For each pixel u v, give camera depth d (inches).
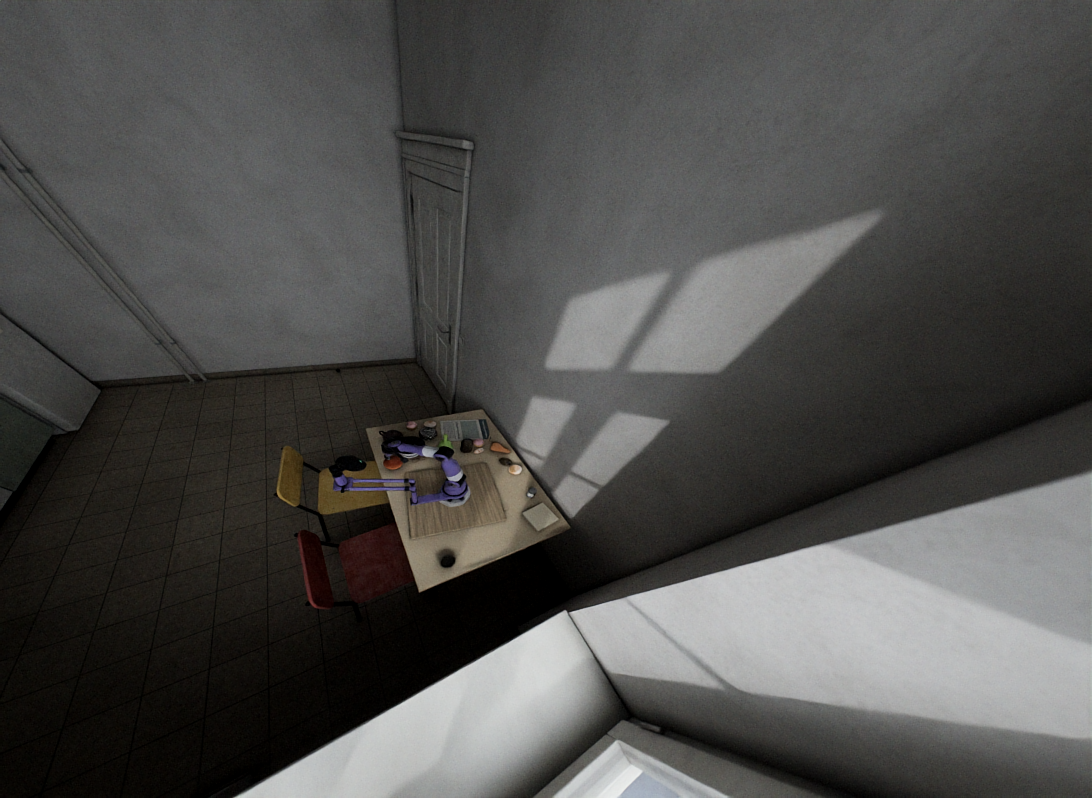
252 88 64.25
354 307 109.74
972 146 15.35
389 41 66.65
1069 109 13.28
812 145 19.88
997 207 15.24
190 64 59.19
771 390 25.68
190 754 45.84
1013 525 9.19
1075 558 8.48
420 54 60.18
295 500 55.97
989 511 9.48
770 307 24.16
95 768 43.46
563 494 61.06
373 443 66.15
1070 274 14.22
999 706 10.44
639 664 28.89
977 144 15.23
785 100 20.34
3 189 61.67
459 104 53.45
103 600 57.56
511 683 33.26
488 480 63.34
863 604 12.87
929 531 10.68
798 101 19.86
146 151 65.07
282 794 25.19
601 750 28.17
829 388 22.53
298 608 61.96
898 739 13.16
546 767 28.97
